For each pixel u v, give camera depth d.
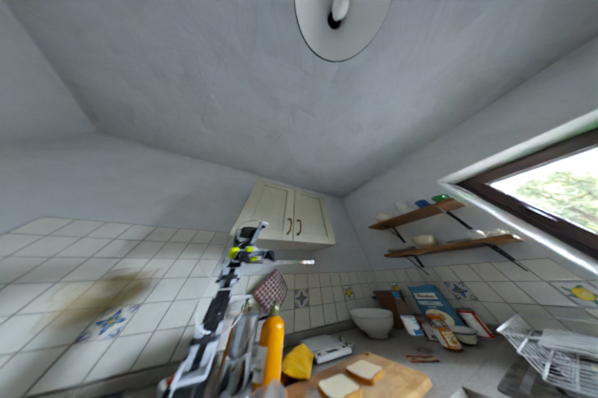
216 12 0.598
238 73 0.778
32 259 0.473
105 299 0.477
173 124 1.003
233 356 0.399
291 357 0.423
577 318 0.482
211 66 0.746
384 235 1.222
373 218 1.400
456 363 0.425
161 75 0.769
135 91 0.824
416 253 0.850
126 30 0.626
